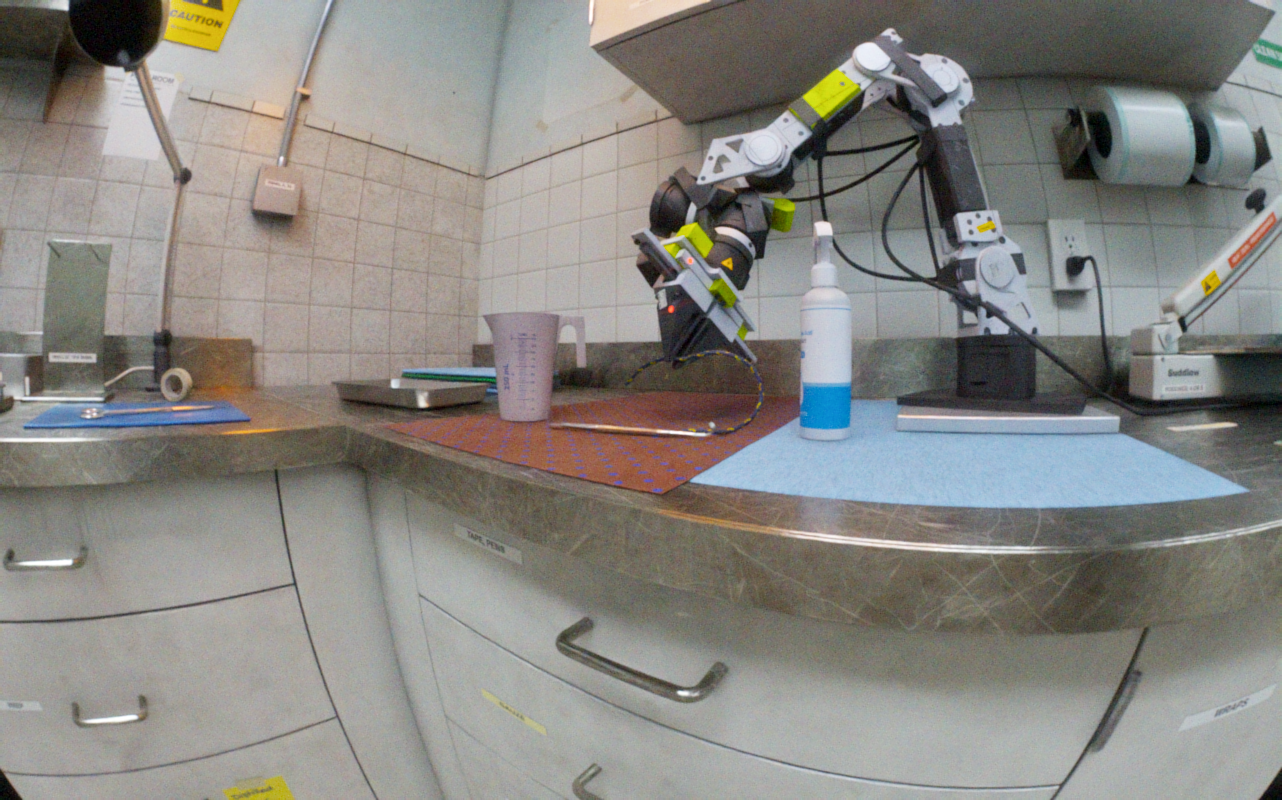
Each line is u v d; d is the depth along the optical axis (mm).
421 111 1068
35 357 241
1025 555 117
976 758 130
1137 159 347
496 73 1282
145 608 203
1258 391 205
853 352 712
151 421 266
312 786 281
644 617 245
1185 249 381
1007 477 204
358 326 957
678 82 743
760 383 400
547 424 457
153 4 223
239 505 318
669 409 590
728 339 461
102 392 342
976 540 136
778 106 804
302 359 835
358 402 587
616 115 1018
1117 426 250
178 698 195
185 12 462
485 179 1275
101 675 127
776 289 811
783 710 194
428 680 401
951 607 131
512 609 310
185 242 595
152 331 542
